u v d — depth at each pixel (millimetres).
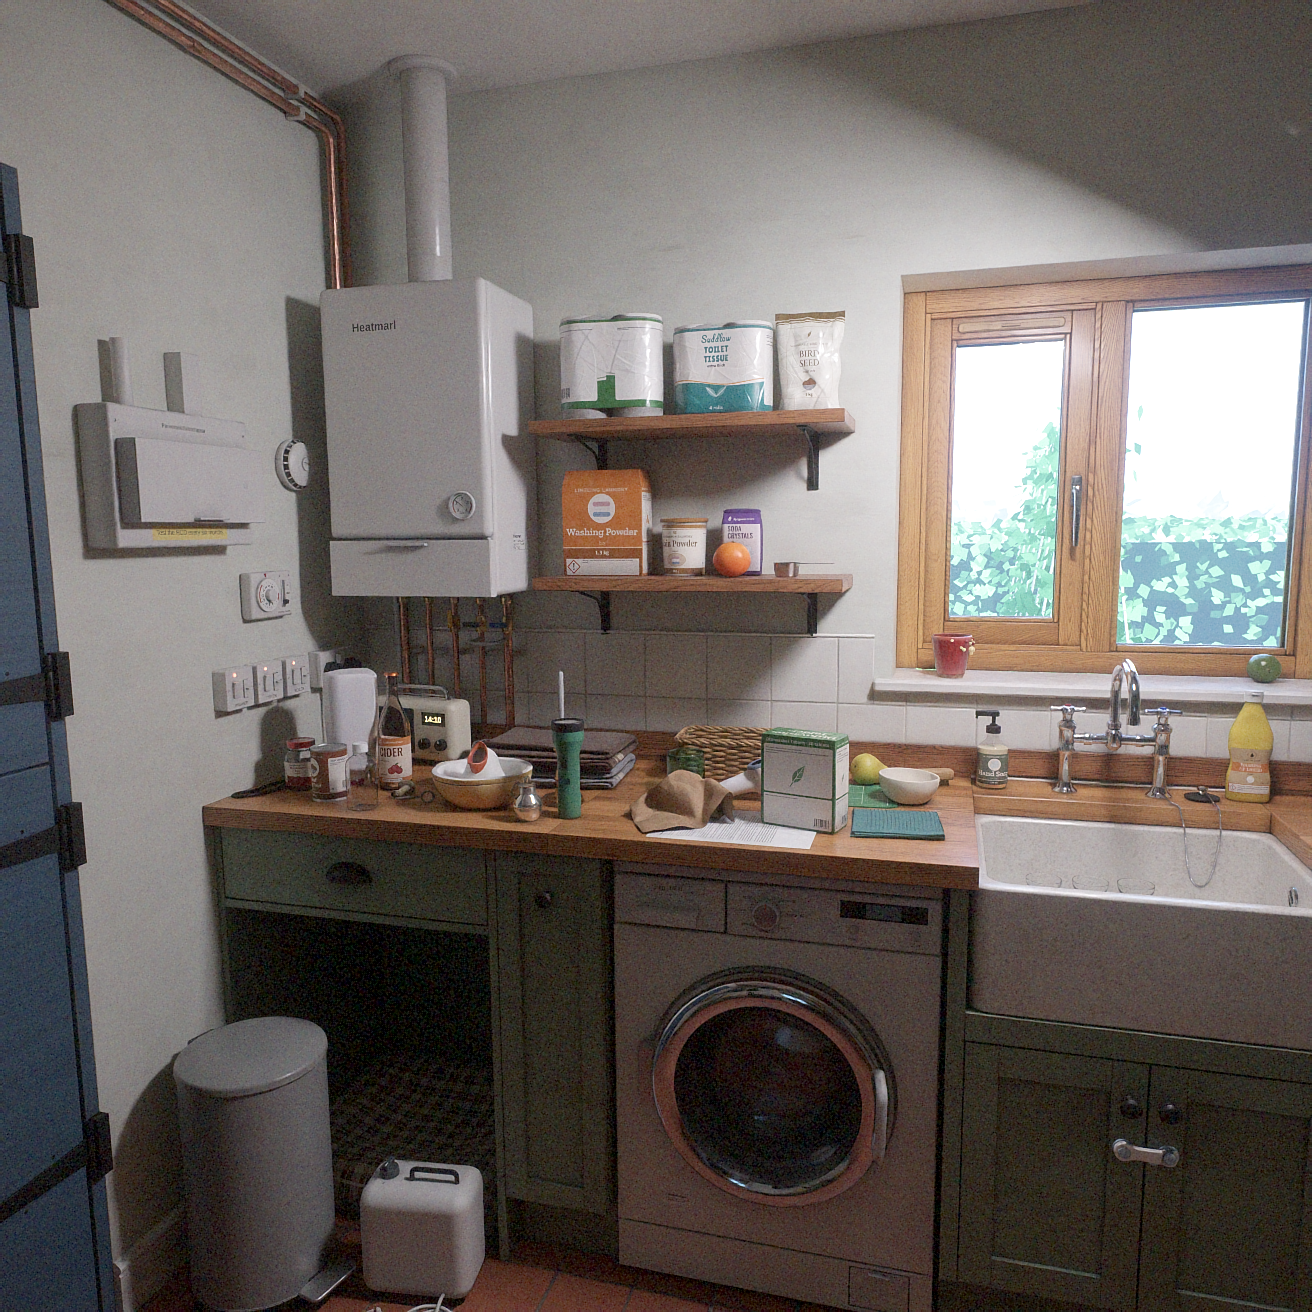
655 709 2439
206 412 2054
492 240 2407
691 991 1865
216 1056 1889
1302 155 1938
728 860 1771
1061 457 2298
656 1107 1890
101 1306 1859
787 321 2150
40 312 1674
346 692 2150
